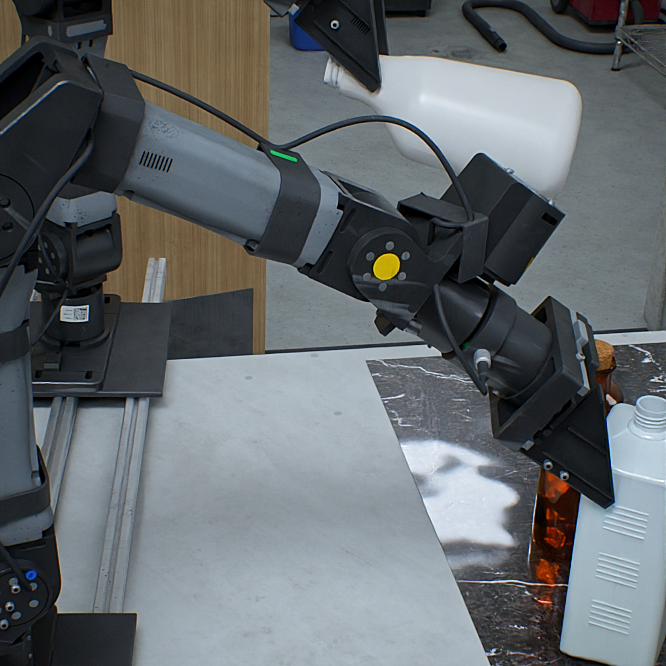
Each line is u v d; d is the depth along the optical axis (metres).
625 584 1.023
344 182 0.905
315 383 1.428
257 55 2.529
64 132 0.768
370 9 1.032
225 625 1.097
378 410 1.387
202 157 0.822
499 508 1.247
